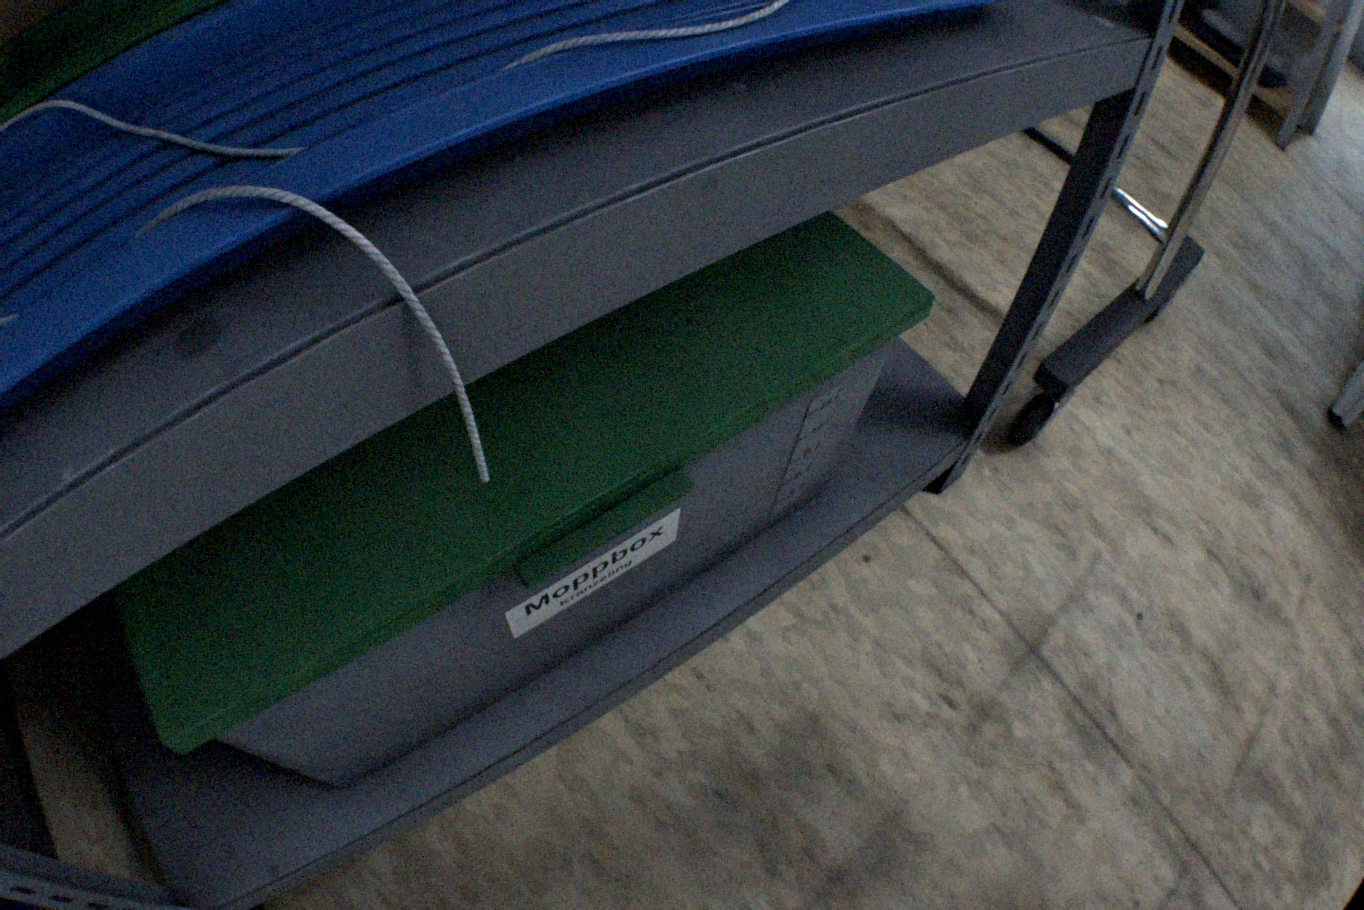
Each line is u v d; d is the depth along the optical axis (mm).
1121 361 870
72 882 306
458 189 203
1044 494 755
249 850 454
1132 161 1176
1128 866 515
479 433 390
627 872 550
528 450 384
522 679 525
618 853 559
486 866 549
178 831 454
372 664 368
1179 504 744
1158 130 1275
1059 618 672
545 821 574
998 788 578
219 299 180
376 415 201
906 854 550
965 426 682
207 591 334
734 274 458
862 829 566
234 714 307
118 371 166
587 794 589
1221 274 999
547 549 371
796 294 449
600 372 413
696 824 574
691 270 241
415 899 527
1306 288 1009
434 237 191
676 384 409
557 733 536
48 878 283
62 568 158
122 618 322
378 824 477
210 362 167
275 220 163
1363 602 642
